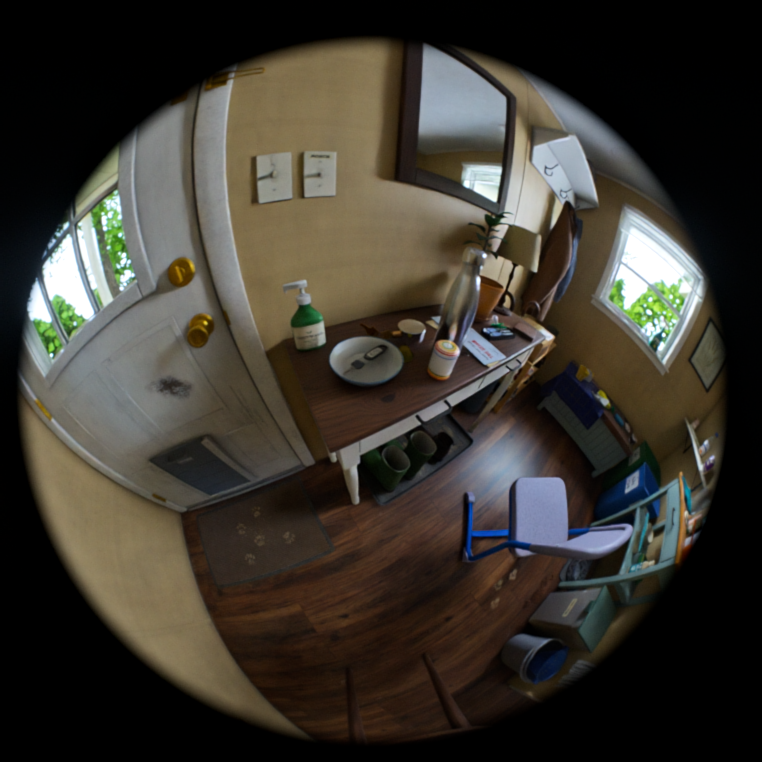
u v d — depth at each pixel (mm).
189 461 543
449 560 728
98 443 222
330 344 480
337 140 186
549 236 641
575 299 992
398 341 501
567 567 523
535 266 495
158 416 382
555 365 1397
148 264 169
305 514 868
